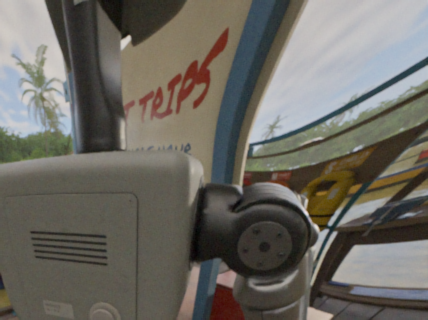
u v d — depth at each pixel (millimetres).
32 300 368
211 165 594
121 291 302
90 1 253
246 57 463
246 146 516
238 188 286
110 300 315
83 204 263
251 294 323
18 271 350
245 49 464
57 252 307
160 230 249
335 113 2402
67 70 1959
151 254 266
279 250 271
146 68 647
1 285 4400
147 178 229
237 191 279
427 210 2035
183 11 569
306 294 484
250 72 465
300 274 292
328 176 2336
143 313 308
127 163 230
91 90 271
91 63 263
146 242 261
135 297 299
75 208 269
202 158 606
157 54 619
